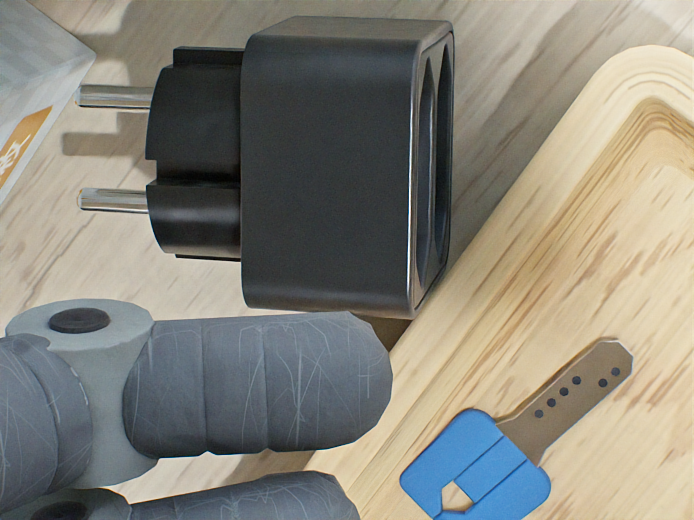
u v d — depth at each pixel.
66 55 0.326
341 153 0.287
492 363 0.326
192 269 0.345
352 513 0.175
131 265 0.348
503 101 0.325
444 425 0.331
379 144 0.285
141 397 0.169
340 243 0.291
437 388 0.325
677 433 0.323
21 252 0.352
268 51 0.288
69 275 0.351
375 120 0.285
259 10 0.330
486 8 0.321
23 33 0.322
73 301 0.179
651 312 0.319
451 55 0.319
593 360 0.321
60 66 0.320
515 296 0.319
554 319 0.323
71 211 0.348
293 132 0.288
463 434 0.330
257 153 0.290
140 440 0.171
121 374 0.169
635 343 0.321
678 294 0.317
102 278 0.350
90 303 0.178
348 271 0.292
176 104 0.298
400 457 0.333
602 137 0.300
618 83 0.298
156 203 0.300
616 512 0.329
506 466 0.329
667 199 0.313
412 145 0.284
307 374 0.170
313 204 0.290
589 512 0.330
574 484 0.330
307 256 0.292
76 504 0.174
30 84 0.307
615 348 0.320
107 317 0.173
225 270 0.344
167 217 0.301
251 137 0.290
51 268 0.352
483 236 0.309
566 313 0.322
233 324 0.173
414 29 0.302
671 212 0.314
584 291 0.321
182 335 0.172
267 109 0.288
